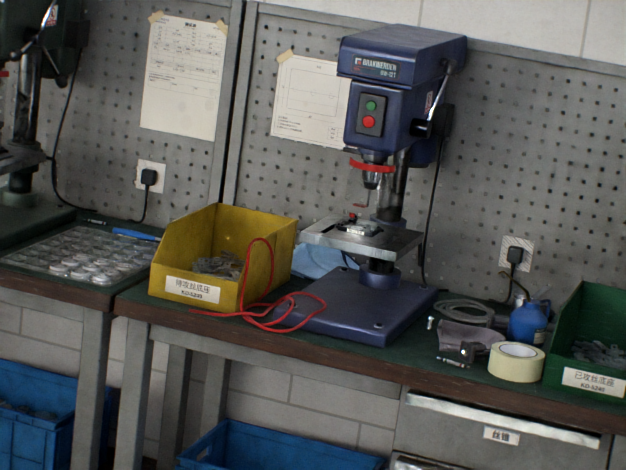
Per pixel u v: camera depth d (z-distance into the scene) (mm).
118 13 3963
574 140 3638
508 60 3652
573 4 3607
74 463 3601
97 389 3545
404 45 3299
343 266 3864
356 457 3831
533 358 3232
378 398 3974
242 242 3759
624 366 3309
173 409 4080
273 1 3853
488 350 3379
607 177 3629
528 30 3656
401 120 3330
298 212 3908
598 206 3650
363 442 4013
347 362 3291
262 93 3876
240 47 3882
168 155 3996
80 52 3954
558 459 3198
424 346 3380
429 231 3803
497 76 3669
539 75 3635
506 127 3686
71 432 3863
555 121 3644
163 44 3937
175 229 3547
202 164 3969
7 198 3917
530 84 3646
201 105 3936
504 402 3192
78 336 4234
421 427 3286
